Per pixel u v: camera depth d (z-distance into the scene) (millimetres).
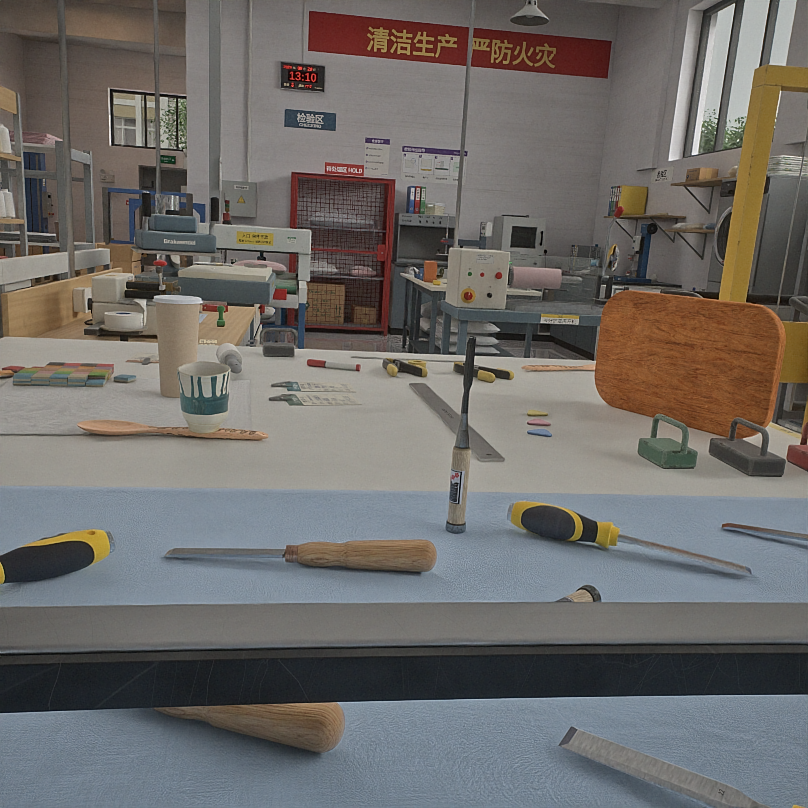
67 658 338
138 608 363
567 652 369
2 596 704
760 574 854
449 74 9295
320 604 376
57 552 731
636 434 1454
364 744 531
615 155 9341
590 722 571
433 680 366
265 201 9333
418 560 784
